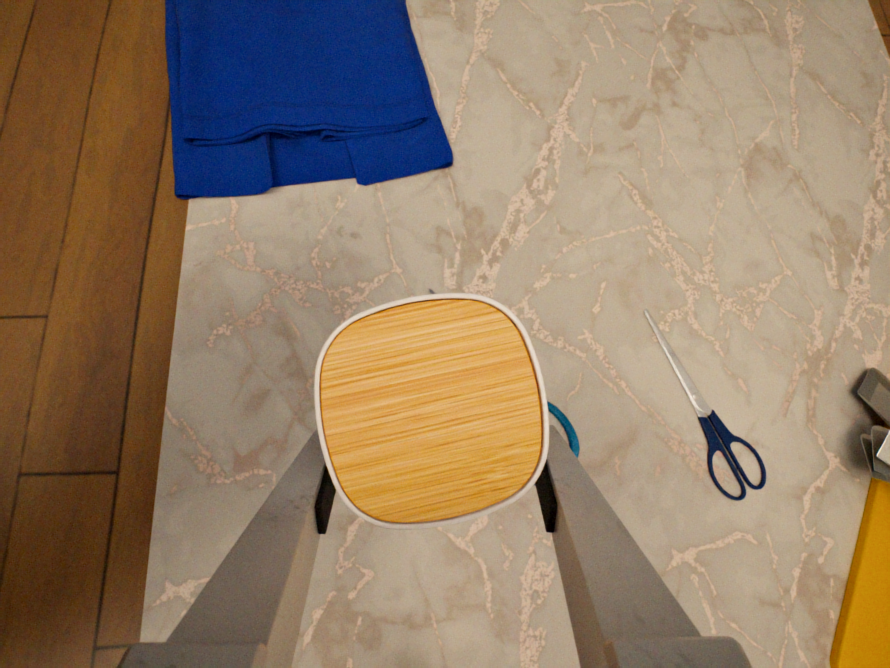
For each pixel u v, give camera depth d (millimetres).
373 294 479
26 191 470
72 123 496
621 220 535
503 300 493
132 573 391
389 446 136
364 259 488
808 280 540
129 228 471
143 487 409
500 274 500
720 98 601
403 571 412
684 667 89
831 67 639
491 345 139
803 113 610
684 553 442
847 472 482
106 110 504
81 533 394
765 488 468
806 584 446
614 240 527
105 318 445
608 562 113
